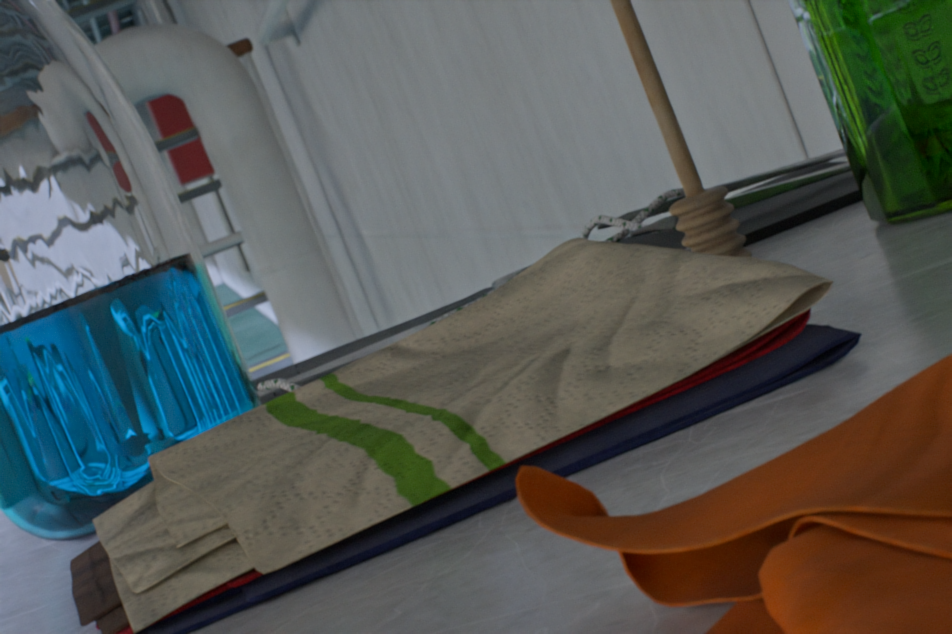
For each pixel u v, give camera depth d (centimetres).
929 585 23.1
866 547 25.5
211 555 46.0
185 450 59.1
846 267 59.8
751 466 38.7
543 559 37.8
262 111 460.8
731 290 48.8
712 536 28.5
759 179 90.0
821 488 28.4
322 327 461.0
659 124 70.4
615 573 34.7
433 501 45.8
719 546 31.9
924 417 29.2
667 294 51.9
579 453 45.2
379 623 37.8
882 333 47.1
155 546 48.1
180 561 46.0
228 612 43.9
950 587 22.9
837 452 29.5
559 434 45.6
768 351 47.1
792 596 24.9
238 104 456.8
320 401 59.1
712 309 48.5
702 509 30.1
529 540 39.9
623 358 48.0
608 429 46.1
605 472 43.6
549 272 60.6
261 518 46.1
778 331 47.2
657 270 54.5
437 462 46.1
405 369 59.2
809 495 28.3
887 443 29.0
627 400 46.0
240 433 58.9
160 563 46.6
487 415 47.4
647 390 46.1
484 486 45.5
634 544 29.5
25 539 71.8
